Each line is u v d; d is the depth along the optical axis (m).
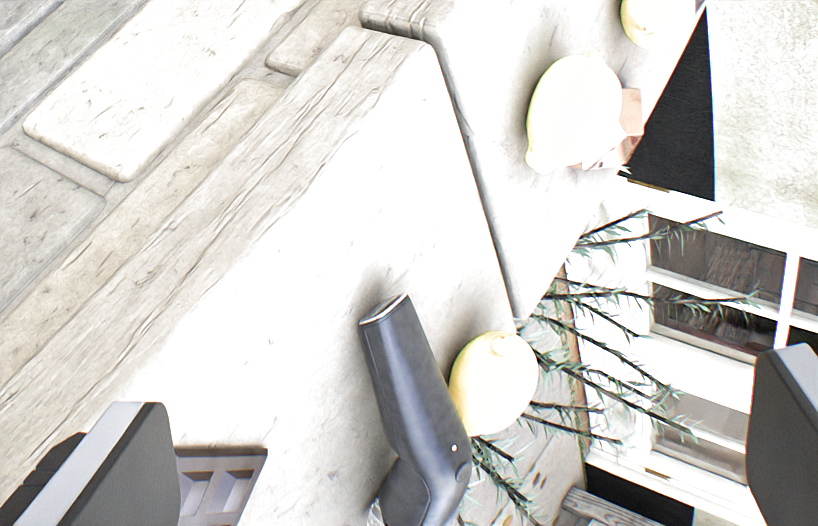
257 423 0.389
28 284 0.463
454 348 0.493
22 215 0.503
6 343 0.422
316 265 0.395
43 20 0.688
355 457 0.448
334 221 0.398
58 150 0.546
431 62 0.427
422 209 0.443
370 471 0.461
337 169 0.394
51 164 0.540
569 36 0.520
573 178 0.558
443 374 0.491
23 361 0.408
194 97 0.522
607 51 0.562
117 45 0.599
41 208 0.501
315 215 0.389
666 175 1.402
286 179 0.396
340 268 0.407
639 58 0.602
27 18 0.682
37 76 0.616
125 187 0.495
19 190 0.523
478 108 0.462
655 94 0.637
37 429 0.338
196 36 0.568
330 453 0.432
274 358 0.388
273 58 0.523
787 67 1.088
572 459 2.254
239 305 0.367
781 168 1.194
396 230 0.431
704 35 1.174
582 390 2.148
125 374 0.344
